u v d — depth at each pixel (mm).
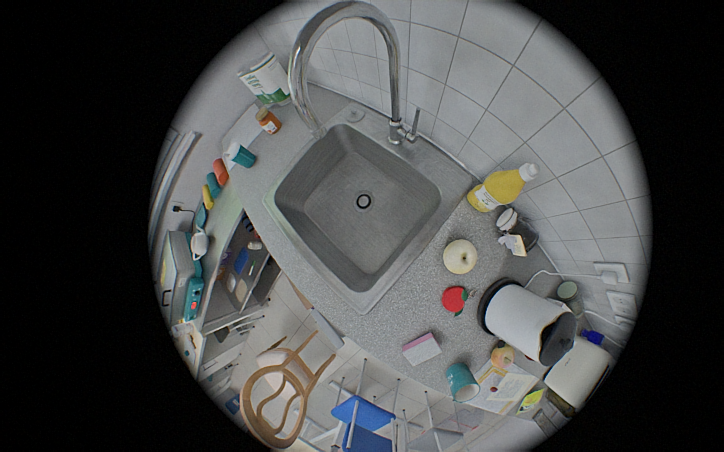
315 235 479
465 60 148
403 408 1039
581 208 181
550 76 87
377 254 548
